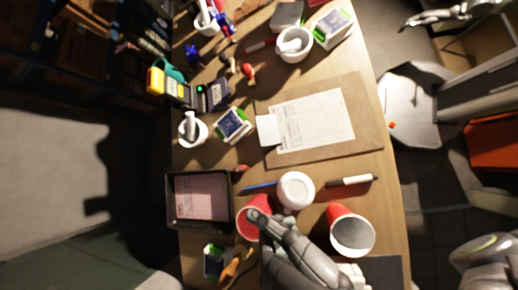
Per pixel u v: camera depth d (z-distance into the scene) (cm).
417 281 83.0
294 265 12.0
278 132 38.9
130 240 76.2
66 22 71.8
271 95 40.7
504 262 14.1
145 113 157.0
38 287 38.0
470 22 78.3
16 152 66.2
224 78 44.3
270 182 38.3
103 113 113.9
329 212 30.4
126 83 109.6
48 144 82.3
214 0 45.2
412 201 90.0
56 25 81.2
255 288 36.9
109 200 116.0
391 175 31.4
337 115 35.5
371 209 31.8
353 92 35.0
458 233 79.6
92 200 103.8
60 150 88.7
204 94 45.8
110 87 95.3
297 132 37.8
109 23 100.1
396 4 103.6
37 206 71.8
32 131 74.5
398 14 102.7
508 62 38.7
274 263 12.6
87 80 81.3
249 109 42.6
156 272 49.7
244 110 43.0
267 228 15.9
